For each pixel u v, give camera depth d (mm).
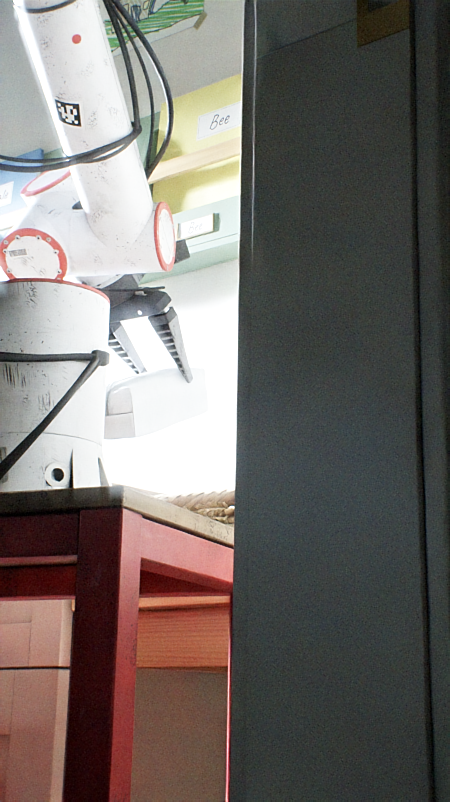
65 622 1362
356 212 720
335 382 702
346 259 717
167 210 1372
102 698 813
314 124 755
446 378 667
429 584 642
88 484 1018
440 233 688
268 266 753
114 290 1462
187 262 1873
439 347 670
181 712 1494
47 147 2202
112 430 1453
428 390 668
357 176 725
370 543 665
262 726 683
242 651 707
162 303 1498
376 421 679
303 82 768
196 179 1908
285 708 676
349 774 643
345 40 754
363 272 707
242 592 716
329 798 647
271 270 751
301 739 665
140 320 1960
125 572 840
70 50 1168
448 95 721
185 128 1961
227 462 1783
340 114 744
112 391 1453
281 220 755
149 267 1350
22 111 2269
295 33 782
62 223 1353
